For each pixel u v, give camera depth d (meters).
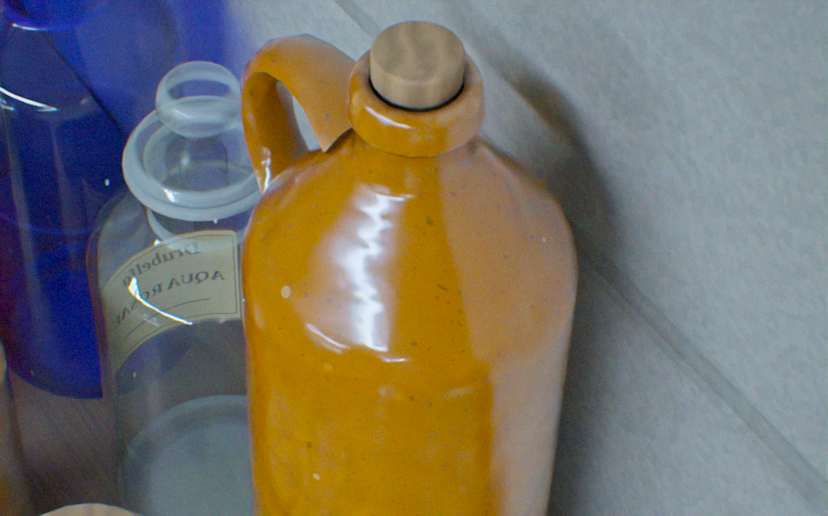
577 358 0.569
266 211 0.482
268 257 0.473
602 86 0.496
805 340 0.465
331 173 0.465
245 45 0.679
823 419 0.472
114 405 0.727
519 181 0.476
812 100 0.426
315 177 0.470
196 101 0.741
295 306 0.466
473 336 0.460
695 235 0.488
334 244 0.460
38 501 0.698
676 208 0.490
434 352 0.459
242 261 0.485
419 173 0.449
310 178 0.472
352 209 0.458
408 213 0.454
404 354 0.459
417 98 0.437
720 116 0.458
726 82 0.450
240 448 0.715
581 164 0.521
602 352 0.555
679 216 0.490
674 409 0.534
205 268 0.772
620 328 0.541
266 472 0.518
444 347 0.459
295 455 0.497
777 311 0.471
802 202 0.444
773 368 0.482
